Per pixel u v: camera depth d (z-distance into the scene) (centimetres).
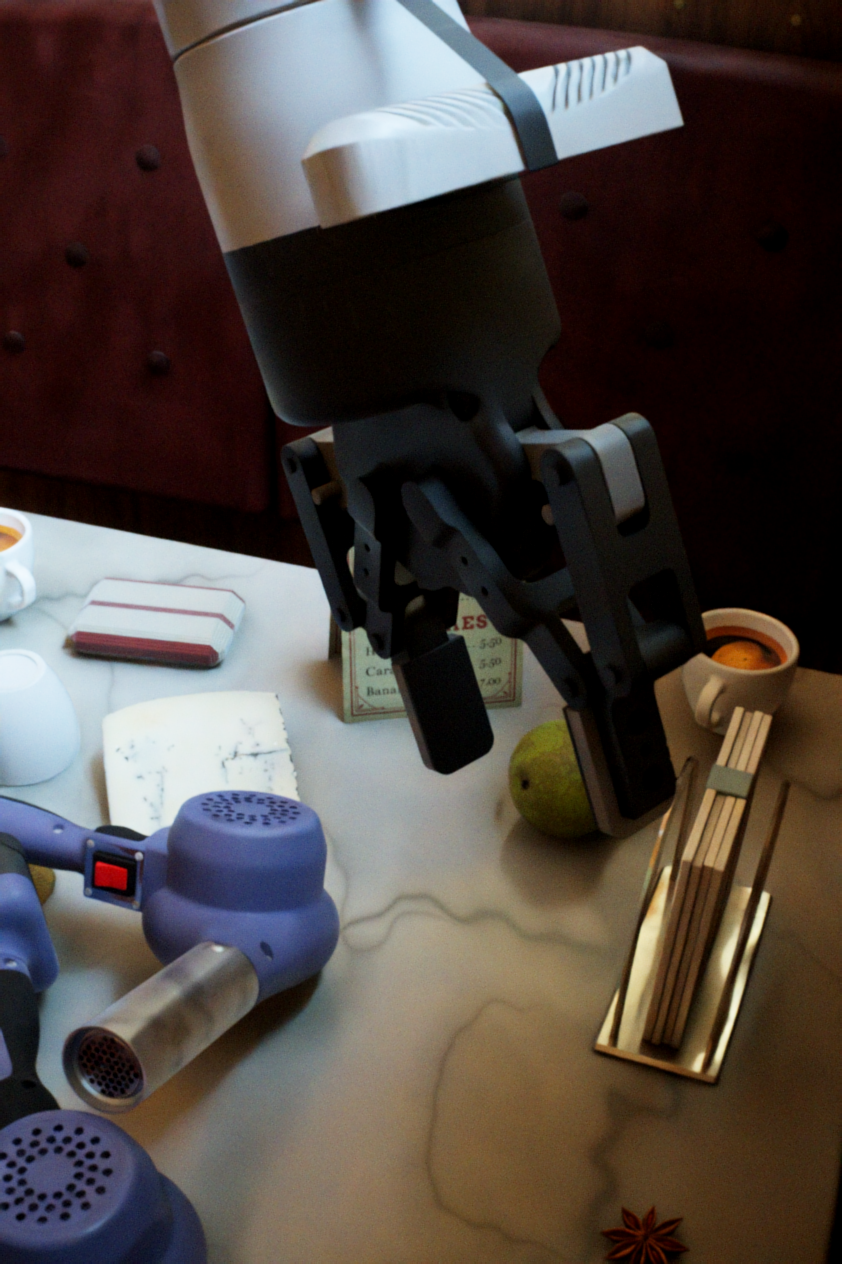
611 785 34.5
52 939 67.0
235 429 131.3
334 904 64.0
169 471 136.3
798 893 71.2
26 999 57.1
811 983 66.1
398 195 26.2
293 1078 60.8
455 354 31.7
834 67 99.0
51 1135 47.2
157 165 118.4
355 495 36.6
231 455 133.0
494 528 33.5
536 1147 58.1
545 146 27.5
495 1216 55.1
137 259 124.4
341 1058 61.8
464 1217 55.1
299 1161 57.1
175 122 115.9
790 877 72.2
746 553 122.0
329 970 66.2
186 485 136.6
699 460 118.6
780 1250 53.7
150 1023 49.4
